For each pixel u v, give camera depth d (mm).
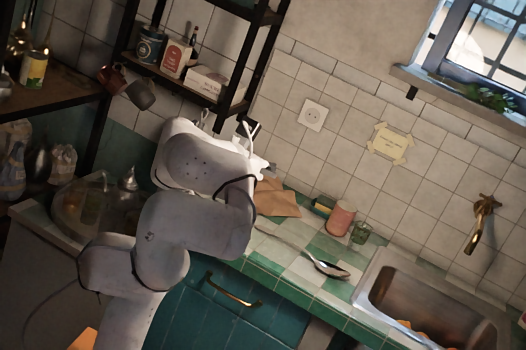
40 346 2067
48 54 2179
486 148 1844
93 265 1055
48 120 2427
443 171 1897
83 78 2141
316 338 1627
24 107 1847
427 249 1980
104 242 1064
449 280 1926
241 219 963
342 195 2039
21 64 1960
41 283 1990
